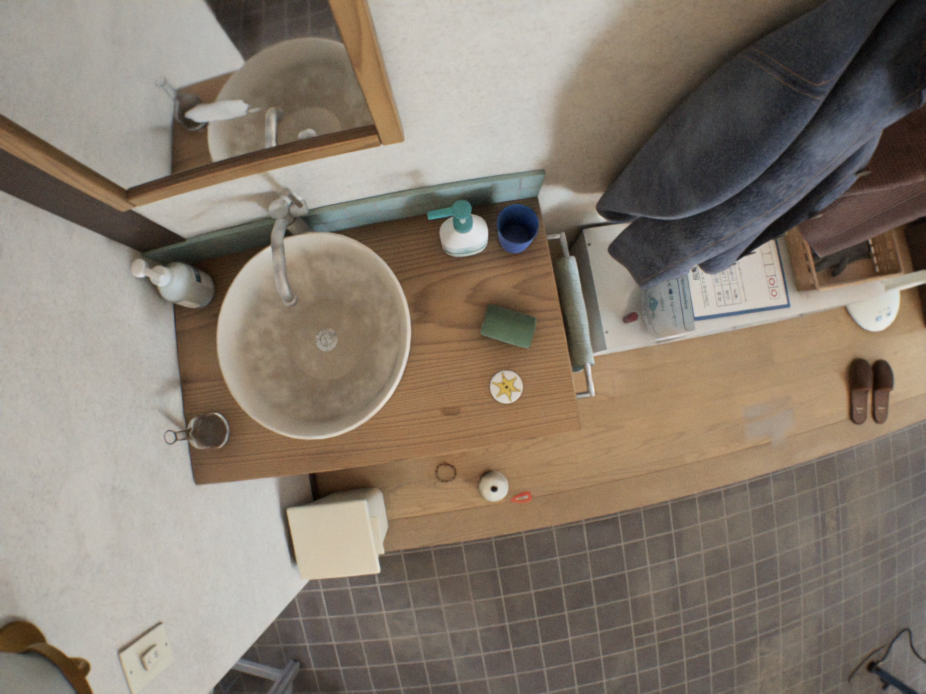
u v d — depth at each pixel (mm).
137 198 574
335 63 435
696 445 1544
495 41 462
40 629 412
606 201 772
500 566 1768
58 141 415
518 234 896
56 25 274
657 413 1556
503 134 670
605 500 1529
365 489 1482
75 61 320
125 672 524
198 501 858
